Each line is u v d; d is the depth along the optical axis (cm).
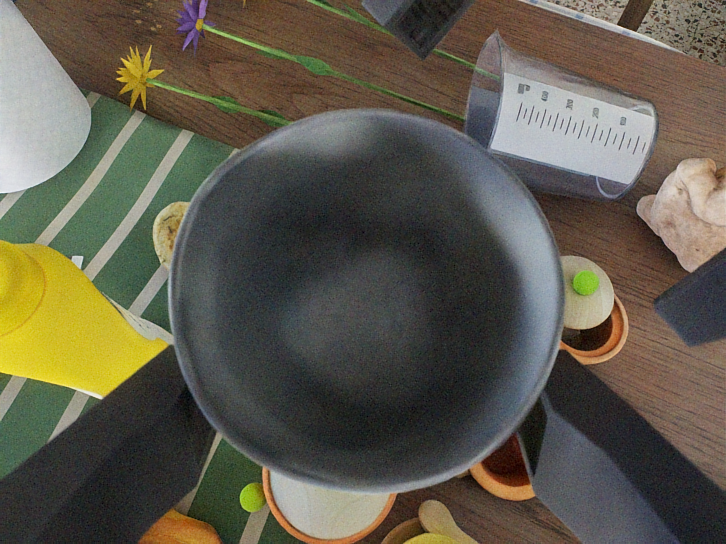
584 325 32.4
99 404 10.6
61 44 49.1
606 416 10.2
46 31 49.8
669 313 9.6
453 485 33.6
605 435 9.8
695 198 33.2
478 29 48.9
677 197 34.9
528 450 11.9
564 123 33.6
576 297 32.2
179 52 48.4
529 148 34.1
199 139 44.1
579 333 34.2
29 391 36.3
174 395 10.8
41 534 8.2
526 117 33.2
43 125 39.6
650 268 39.2
